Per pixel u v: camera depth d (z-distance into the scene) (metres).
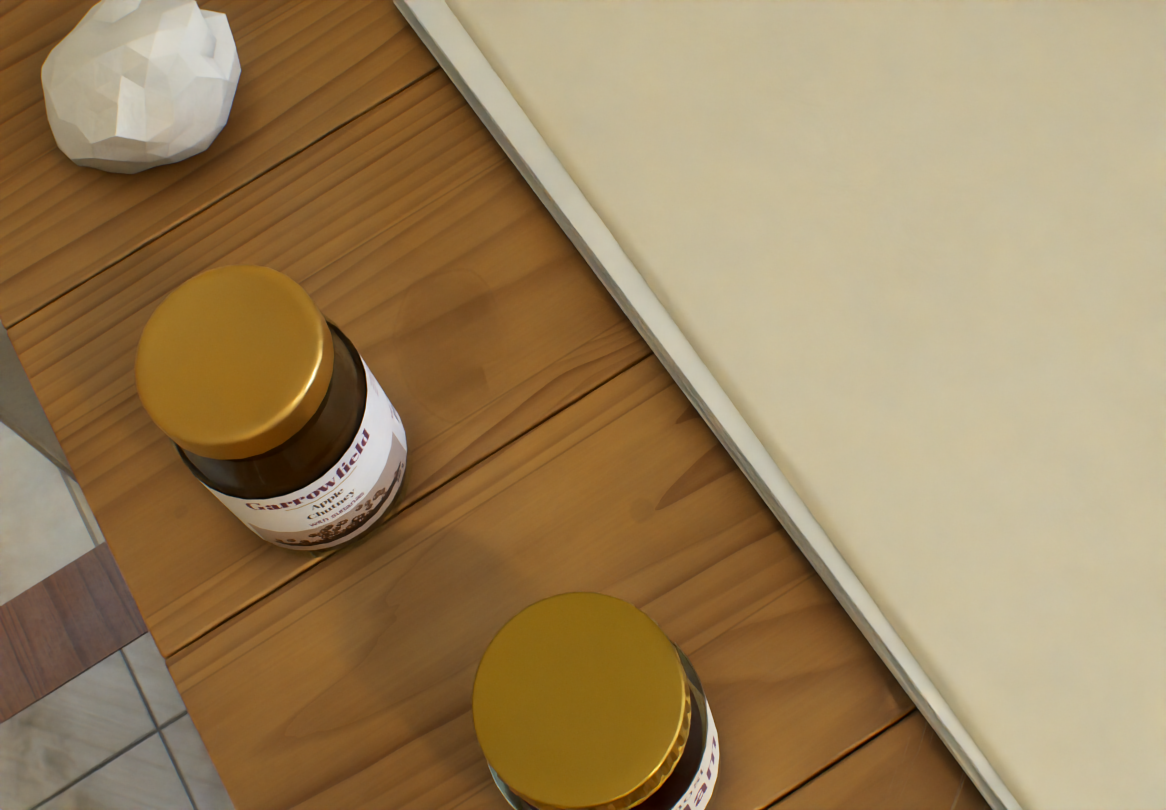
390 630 0.604
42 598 1.459
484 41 0.679
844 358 0.597
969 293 0.600
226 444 0.518
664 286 0.621
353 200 0.682
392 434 0.596
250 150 0.701
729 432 0.593
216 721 0.601
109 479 0.648
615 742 0.468
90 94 0.657
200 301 0.540
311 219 0.682
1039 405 0.578
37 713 1.417
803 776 0.560
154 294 0.679
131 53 0.649
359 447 0.565
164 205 0.696
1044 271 0.599
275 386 0.523
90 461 0.652
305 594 0.615
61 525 1.486
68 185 0.709
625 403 0.626
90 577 1.460
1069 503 0.563
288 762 0.590
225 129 0.707
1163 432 0.567
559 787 0.465
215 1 0.737
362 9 0.722
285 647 0.608
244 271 0.541
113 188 0.704
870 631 0.562
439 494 0.623
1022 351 0.587
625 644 0.479
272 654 0.608
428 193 0.678
